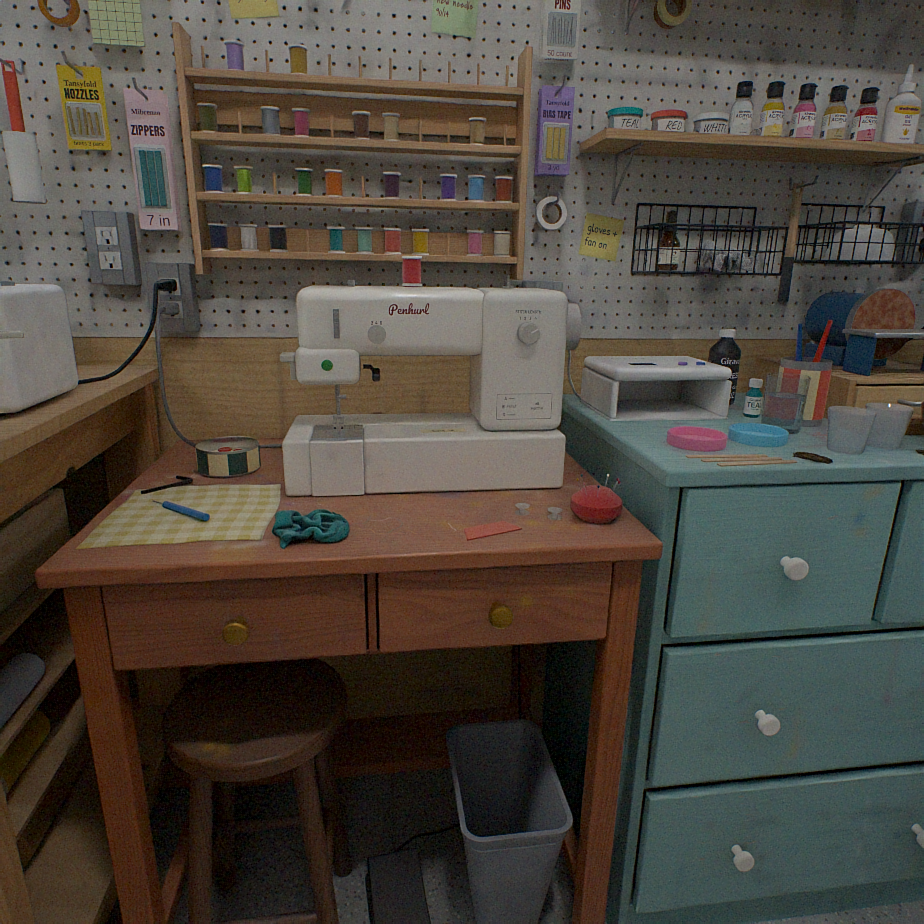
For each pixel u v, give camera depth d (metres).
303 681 0.997
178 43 0.985
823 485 0.850
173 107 1.063
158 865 1.200
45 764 0.983
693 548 0.848
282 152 1.104
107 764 0.790
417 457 0.926
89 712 0.766
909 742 1.006
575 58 1.094
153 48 1.035
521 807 1.183
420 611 0.785
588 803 0.933
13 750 0.935
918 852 1.083
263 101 1.065
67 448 0.896
